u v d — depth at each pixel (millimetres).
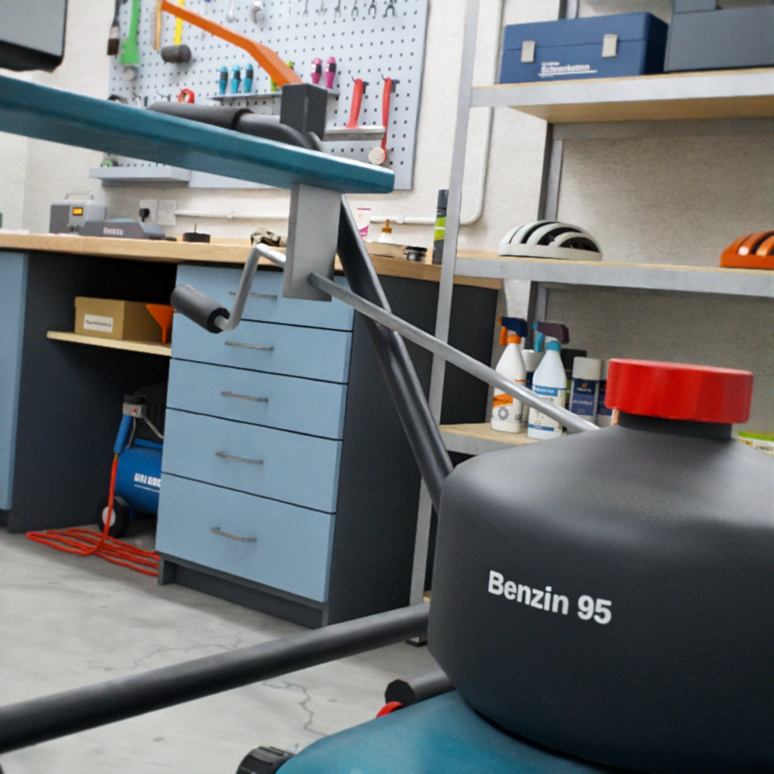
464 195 3104
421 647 2664
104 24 4082
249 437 2769
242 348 2784
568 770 444
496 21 3018
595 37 2445
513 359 2651
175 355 2938
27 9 584
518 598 444
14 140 4336
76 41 4185
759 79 2160
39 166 4327
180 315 2926
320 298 920
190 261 2932
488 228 3055
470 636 466
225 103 3665
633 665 421
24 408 3419
